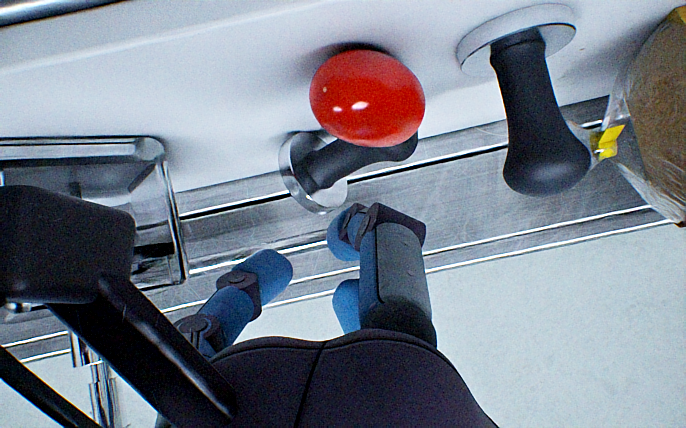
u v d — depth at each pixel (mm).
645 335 906
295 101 332
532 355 912
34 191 91
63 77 246
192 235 503
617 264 920
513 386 909
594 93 469
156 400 111
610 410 898
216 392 113
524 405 905
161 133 339
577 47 348
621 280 917
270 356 125
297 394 117
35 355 500
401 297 145
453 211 492
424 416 116
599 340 909
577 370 906
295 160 373
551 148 275
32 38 233
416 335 135
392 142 286
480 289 928
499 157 495
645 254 919
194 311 496
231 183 503
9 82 241
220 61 260
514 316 920
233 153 413
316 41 260
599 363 906
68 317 104
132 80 262
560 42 300
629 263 919
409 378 120
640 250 921
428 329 138
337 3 231
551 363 910
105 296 102
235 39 242
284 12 230
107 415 324
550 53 314
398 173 499
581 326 913
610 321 912
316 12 234
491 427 133
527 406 905
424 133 475
